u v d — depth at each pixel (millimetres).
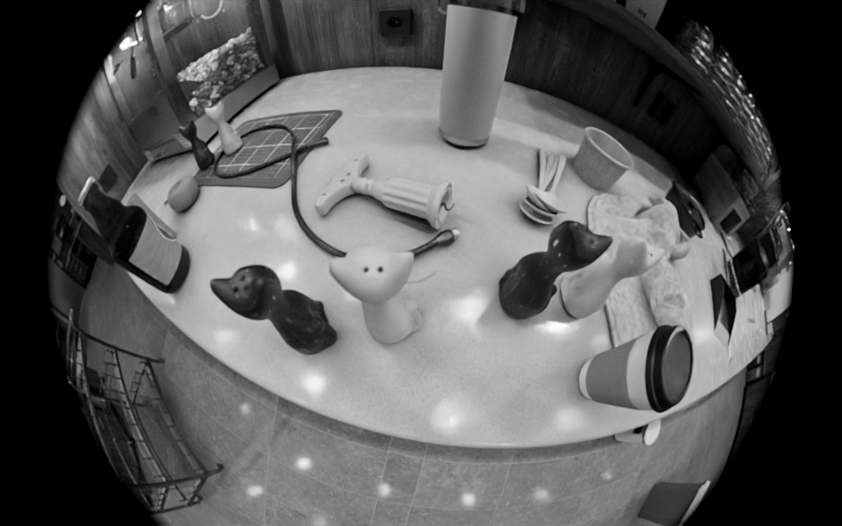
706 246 258
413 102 376
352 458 770
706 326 170
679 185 242
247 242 227
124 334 784
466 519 598
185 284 197
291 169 271
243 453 679
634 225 208
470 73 199
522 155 307
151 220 138
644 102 332
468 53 177
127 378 596
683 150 357
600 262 159
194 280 200
